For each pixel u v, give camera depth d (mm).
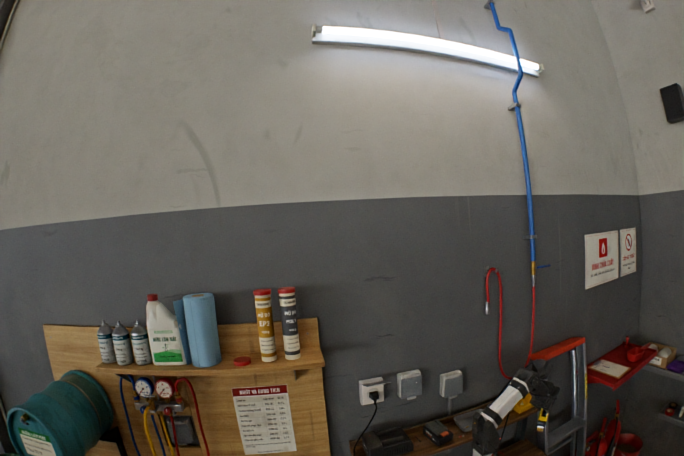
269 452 1002
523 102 1333
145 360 836
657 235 1436
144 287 966
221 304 1027
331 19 1135
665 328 1328
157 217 984
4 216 801
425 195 1197
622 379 1119
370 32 1101
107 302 928
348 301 1123
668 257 1344
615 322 1489
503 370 1270
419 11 1225
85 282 907
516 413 1112
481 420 866
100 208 931
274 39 1084
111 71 935
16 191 822
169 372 815
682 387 1094
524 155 1250
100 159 931
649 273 1504
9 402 748
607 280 1457
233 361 924
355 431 1116
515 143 1308
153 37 975
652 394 1338
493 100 1289
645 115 1420
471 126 1255
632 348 1396
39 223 856
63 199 889
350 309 1124
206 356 861
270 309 946
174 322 865
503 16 1340
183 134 1008
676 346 1213
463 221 1231
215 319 919
